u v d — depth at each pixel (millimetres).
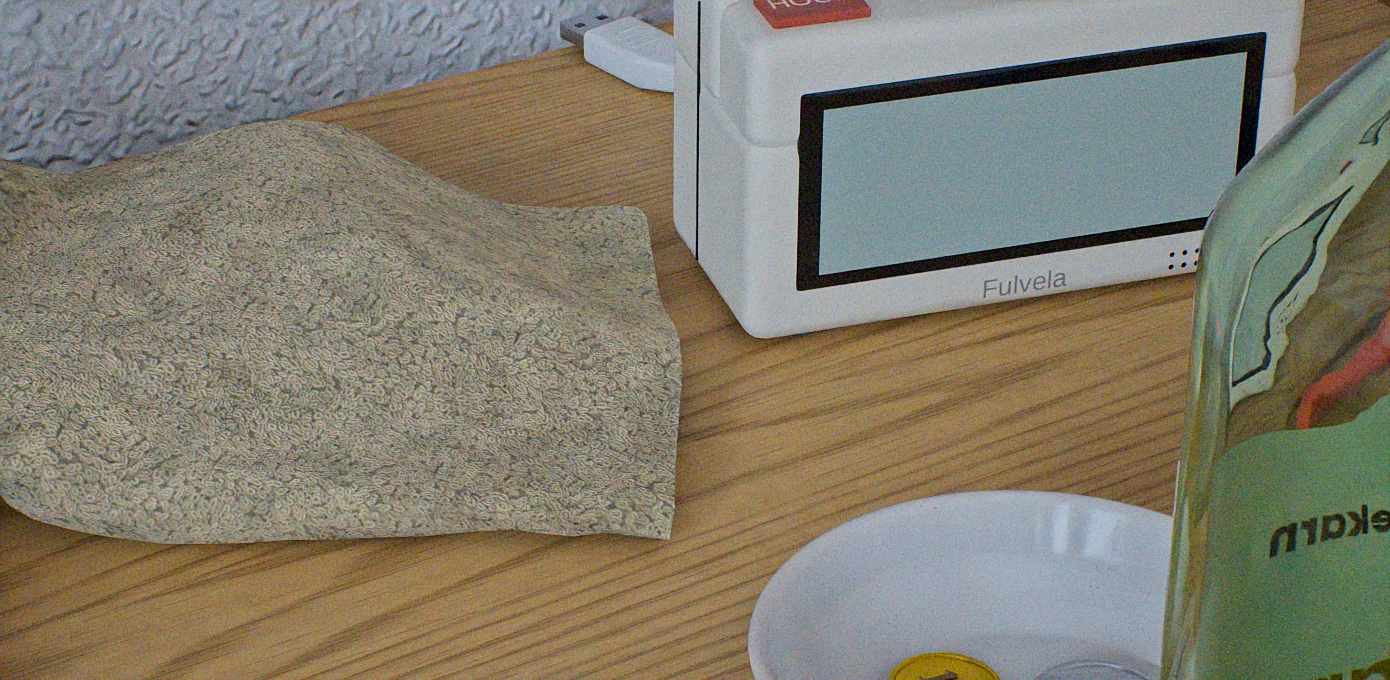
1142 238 749
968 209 731
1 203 717
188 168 750
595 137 822
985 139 724
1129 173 739
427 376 690
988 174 728
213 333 689
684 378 726
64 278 700
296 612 650
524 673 634
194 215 719
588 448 683
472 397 689
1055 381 725
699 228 753
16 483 656
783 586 616
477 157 813
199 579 660
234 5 832
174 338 686
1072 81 723
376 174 751
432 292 703
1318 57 863
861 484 690
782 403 717
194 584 658
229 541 666
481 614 650
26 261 708
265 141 754
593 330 707
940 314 750
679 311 750
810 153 713
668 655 639
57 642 641
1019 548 642
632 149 817
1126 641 633
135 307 692
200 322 691
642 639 643
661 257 771
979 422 711
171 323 690
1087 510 640
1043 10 716
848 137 713
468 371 692
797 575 620
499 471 672
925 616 635
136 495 658
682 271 766
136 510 659
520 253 745
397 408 685
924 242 731
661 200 795
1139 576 637
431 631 645
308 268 705
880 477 693
